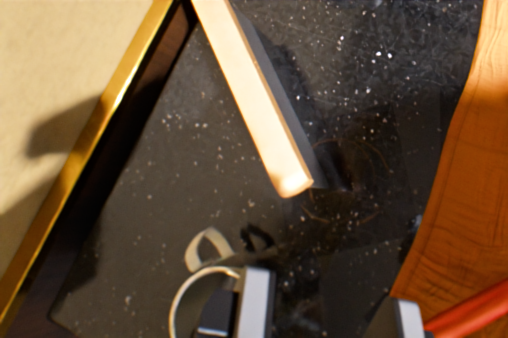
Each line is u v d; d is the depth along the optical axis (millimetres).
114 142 487
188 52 498
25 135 406
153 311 432
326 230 440
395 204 442
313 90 477
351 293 424
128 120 496
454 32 484
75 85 438
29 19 376
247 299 117
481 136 453
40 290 457
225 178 460
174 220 452
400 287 422
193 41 501
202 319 113
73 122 450
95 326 432
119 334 428
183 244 446
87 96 456
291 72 484
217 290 120
